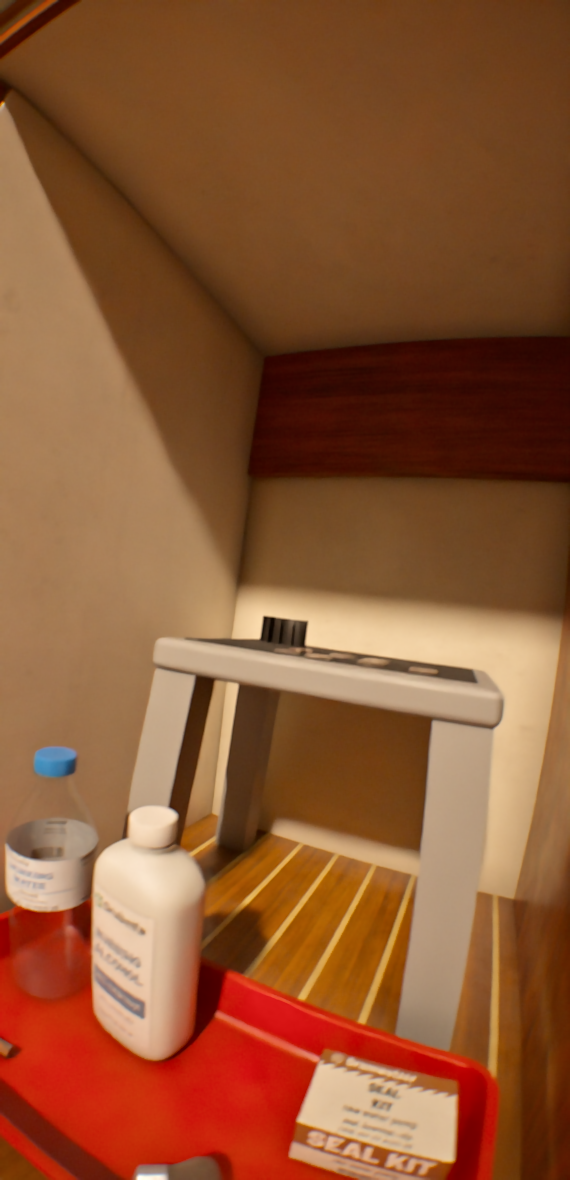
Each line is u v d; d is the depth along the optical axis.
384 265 0.466
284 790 0.666
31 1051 0.242
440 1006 0.299
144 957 0.254
